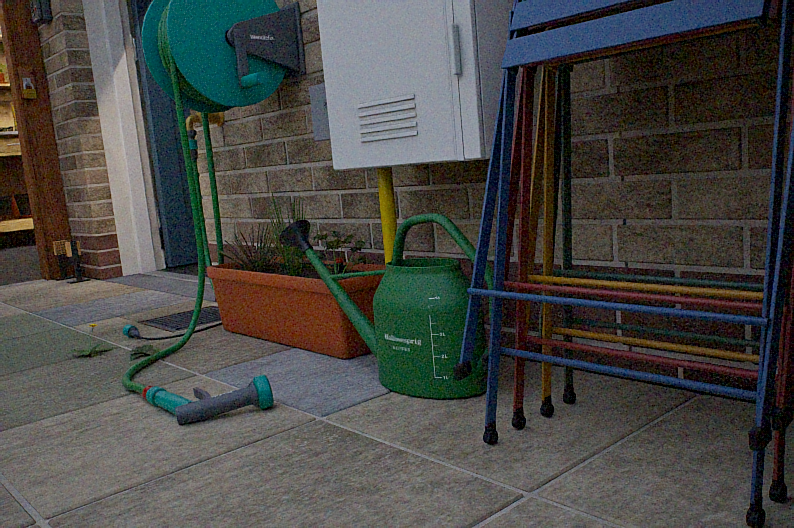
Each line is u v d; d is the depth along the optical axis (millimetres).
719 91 1135
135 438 1267
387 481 1008
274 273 1930
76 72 3329
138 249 3522
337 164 1534
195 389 1412
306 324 1729
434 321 1298
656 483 930
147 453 1192
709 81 1144
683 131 1194
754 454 797
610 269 1335
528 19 1041
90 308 2667
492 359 1090
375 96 1407
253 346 1856
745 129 1119
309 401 1380
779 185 797
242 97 1857
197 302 1911
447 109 1269
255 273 1846
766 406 757
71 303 2824
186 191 3656
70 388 1626
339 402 1358
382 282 1399
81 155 3374
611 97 1277
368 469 1053
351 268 1865
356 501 957
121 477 1105
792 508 840
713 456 992
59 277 3663
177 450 1193
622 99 1262
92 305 2731
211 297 2664
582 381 1351
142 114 3667
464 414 1237
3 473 1170
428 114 1306
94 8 3366
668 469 966
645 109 1233
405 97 1338
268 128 2131
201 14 1773
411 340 1326
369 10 1379
